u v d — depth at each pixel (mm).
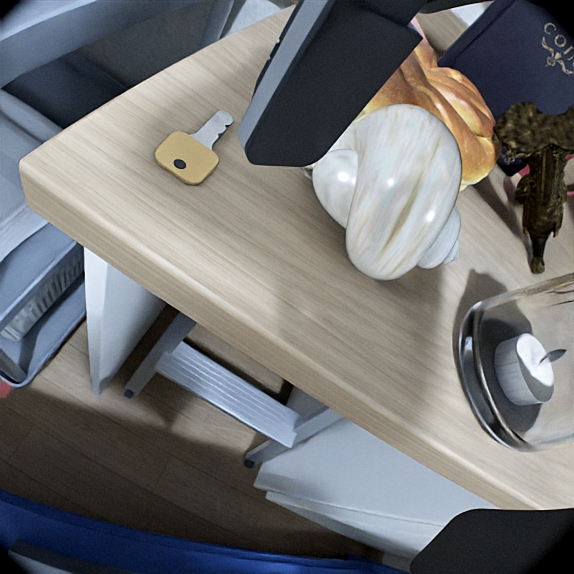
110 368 632
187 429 878
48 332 697
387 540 606
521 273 249
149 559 598
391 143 114
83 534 565
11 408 706
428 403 146
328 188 137
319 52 52
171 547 626
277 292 132
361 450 624
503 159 319
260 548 833
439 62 285
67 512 588
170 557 617
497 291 218
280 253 141
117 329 409
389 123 119
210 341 1007
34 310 639
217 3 415
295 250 145
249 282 128
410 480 486
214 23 438
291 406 999
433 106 182
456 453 143
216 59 175
